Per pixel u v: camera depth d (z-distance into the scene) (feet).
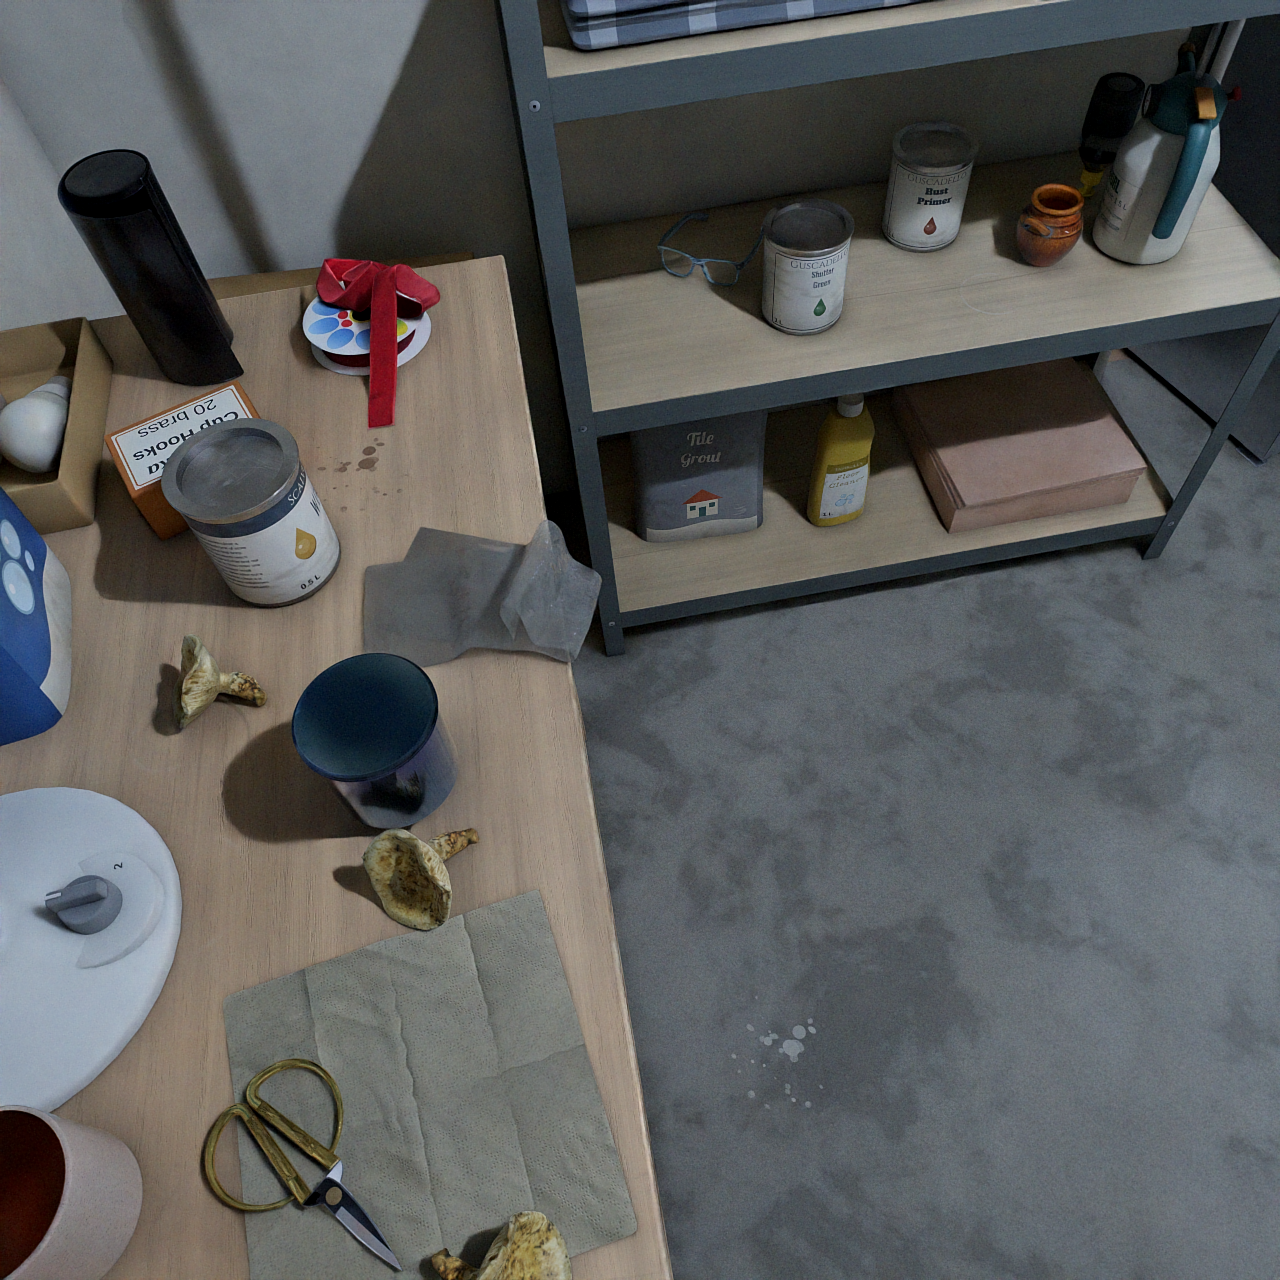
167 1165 1.769
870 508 5.769
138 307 2.682
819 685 5.594
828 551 5.613
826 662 5.675
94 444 2.732
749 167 4.908
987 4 3.223
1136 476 5.521
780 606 5.906
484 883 2.025
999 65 4.714
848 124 4.819
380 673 1.986
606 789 5.313
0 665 2.105
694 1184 4.268
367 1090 1.812
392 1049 1.842
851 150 4.931
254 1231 1.700
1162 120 4.146
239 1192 1.739
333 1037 1.871
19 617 2.177
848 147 4.915
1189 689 5.451
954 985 4.661
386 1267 1.661
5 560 2.183
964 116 4.891
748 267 4.746
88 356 2.813
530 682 2.284
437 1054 1.835
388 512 2.596
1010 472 5.509
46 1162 1.777
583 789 2.129
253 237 4.751
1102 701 5.440
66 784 2.204
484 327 2.983
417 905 1.975
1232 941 4.702
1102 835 5.022
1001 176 5.036
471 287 3.092
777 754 5.372
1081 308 4.456
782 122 4.753
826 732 5.429
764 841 5.104
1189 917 4.774
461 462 2.681
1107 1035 4.505
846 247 4.183
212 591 2.483
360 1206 1.696
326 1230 1.696
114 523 2.628
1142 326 4.428
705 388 4.306
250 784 2.179
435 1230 1.679
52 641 2.294
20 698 2.187
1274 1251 4.024
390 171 4.612
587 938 1.952
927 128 4.571
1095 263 4.622
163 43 4.029
